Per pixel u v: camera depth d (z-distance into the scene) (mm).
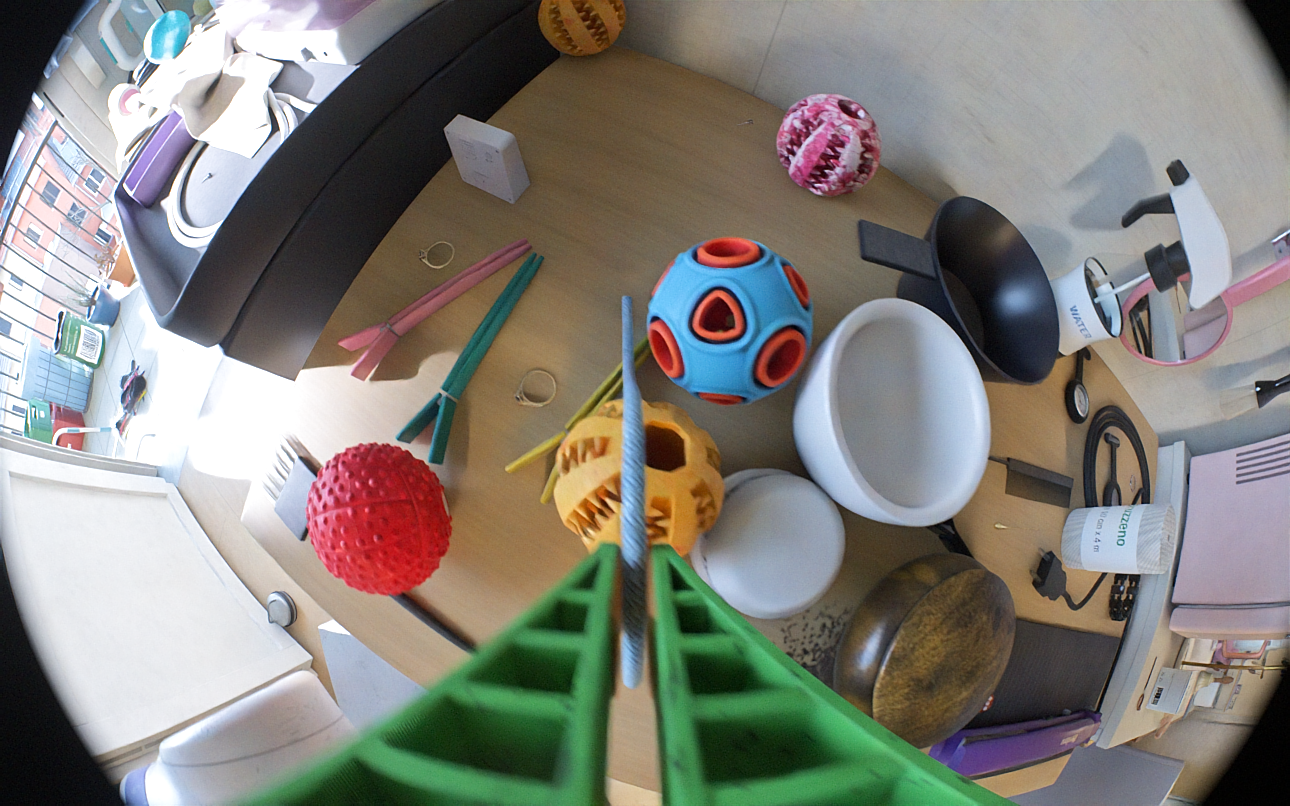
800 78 251
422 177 245
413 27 154
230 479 765
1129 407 261
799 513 156
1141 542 133
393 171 215
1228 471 137
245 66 156
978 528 209
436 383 196
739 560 150
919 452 185
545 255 220
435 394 195
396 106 185
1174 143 86
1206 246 79
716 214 239
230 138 159
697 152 251
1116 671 183
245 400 832
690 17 239
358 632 156
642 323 217
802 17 203
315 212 170
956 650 132
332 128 150
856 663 151
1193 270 95
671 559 78
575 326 212
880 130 256
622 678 170
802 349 158
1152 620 171
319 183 163
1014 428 230
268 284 158
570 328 212
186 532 610
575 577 68
